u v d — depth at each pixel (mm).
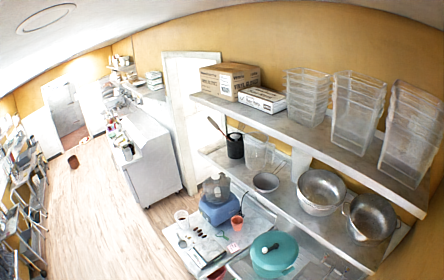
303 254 1333
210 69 1124
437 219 341
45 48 648
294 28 836
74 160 3913
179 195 3231
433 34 289
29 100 3385
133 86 2613
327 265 1102
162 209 2992
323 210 817
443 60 300
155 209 2994
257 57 1120
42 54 771
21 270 1332
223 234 1563
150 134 2634
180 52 1750
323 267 1197
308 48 835
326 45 750
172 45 1848
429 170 483
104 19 666
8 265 929
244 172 1243
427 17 228
